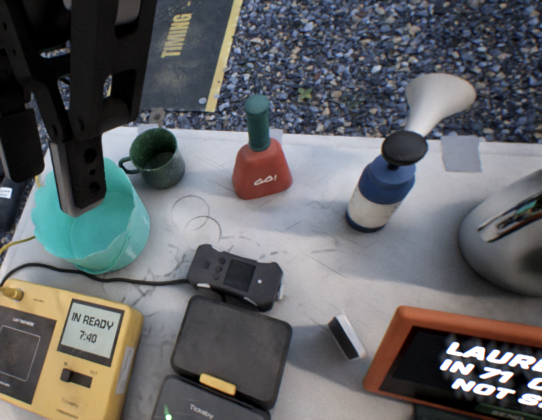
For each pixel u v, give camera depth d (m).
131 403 0.590
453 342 0.365
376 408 0.481
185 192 0.697
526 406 0.389
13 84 0.192
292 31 1.644
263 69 1.625
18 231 0.804
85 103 0.126
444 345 0.372
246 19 1.758
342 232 0.574
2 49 0.157
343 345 0.485
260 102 0.469
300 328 0.546
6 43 0.137
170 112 1.716
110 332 0.567
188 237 0.661
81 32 0.112
